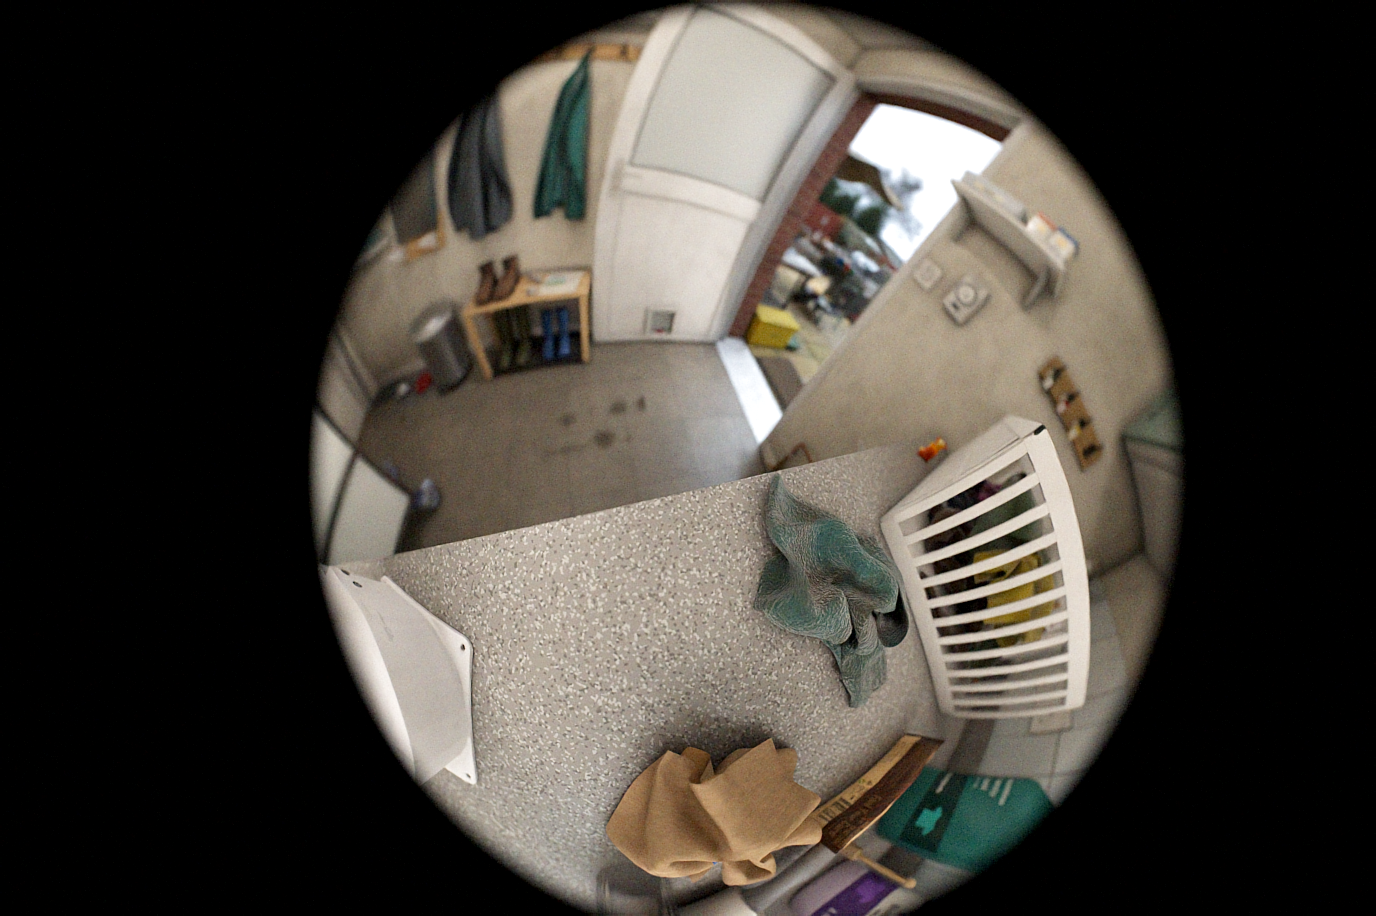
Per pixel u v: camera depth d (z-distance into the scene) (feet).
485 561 0.346
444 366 1.885
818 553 0.695
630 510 0.587
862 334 2.586
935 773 0.374
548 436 3.129
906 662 0.727
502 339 2.816
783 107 1.250
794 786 0.306
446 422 2.112
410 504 1.113
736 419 4.989
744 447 4.758
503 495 2.438
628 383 4.230
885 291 2.153
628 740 0.326
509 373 3.060
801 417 3.814
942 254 1.425
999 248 0.891
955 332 1.632
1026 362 1.086
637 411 4.070
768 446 4.625
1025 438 0.422
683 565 0.588
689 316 4.841
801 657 0.595
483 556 0.347
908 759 0.395
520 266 2.226
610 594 0.478
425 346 1.316
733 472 4.400
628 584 0.508
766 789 0.281
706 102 1.057
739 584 0.627
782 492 0.761
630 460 3.647
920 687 0.694
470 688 0.182
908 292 1.921
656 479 3.716
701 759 0.342
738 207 2.899
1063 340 0.690
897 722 0.579
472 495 2.139
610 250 2.764
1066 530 0.301
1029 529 0.611
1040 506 0.390
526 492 2.653
